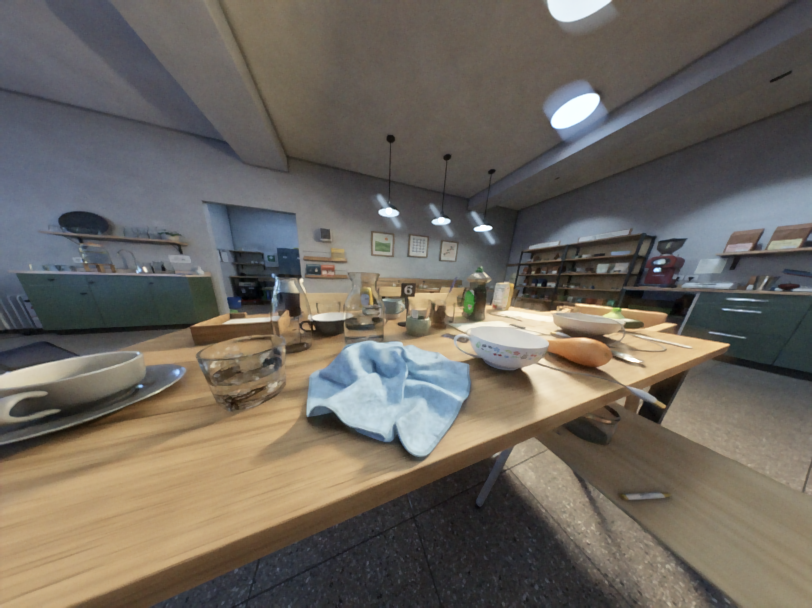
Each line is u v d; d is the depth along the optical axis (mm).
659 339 483
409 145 2109
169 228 2151
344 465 137
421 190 3089
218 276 2437
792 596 204
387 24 1111
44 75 1457
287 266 4030
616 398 254
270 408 193
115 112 1778
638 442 399
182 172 2073
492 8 1034
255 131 1734
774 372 1444
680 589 398
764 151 1659
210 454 142
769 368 1461
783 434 832
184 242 2227
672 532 255
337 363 250
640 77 1357
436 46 1209
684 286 1835
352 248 2936
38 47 1274
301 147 2190
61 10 1089
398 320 622
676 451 380
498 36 1152
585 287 2660
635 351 390
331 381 243
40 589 80
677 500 293
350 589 386
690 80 1270
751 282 1684
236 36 1186
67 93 1600
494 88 1462
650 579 410
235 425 170
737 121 1692
